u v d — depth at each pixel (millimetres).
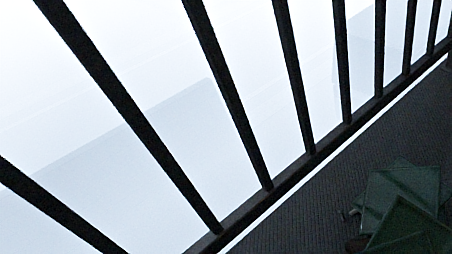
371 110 665
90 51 261
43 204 286
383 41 585
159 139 342
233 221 500
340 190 692
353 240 577
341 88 568
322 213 658
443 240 539
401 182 608
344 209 663
